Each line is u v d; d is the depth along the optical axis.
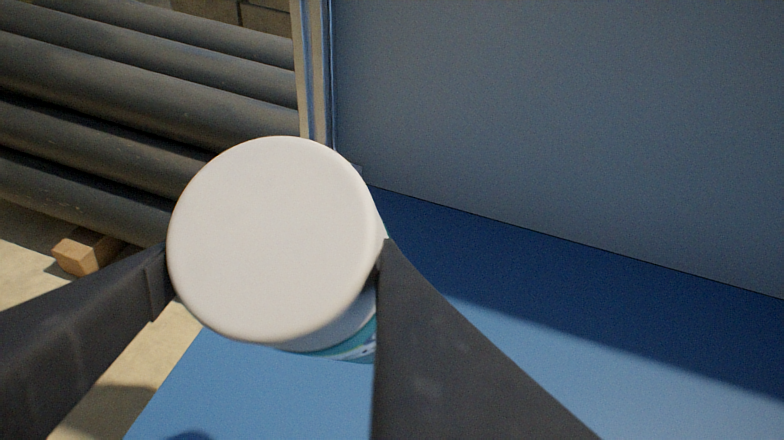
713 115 0.543
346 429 0.516
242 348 0.572
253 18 2.466
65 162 1.410
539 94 0.590
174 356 1.359
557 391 0.560
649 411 0.550
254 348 0.573
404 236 0.707
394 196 0.763
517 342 0.600
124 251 1.597
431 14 0.569
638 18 0.504
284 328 0.133
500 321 0.619
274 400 0.533
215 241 0.142
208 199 0.146
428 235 0.711
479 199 0.725
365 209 0.140
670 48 0.513
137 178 1.342
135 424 0.508
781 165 0.555
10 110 1.415
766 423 0.550
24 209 1.695
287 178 0.145
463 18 0.561
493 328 0.611
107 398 1.271
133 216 1.373
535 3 0.526
